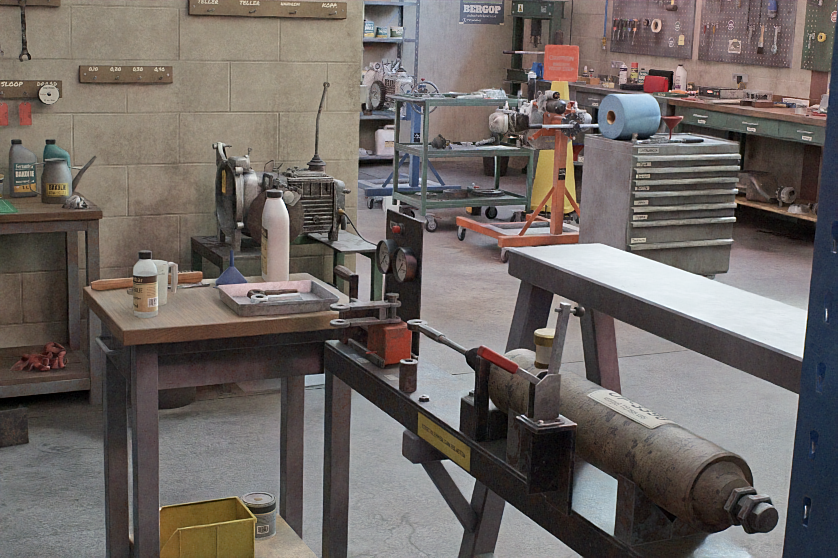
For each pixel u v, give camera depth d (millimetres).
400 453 4520
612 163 6799
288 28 5476
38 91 5062
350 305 2480
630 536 1701
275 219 3157
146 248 5406
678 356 5915
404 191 9226
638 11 11478
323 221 5308
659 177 6734
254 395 5120
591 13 12198
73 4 5076
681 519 1660
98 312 2933
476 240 8650
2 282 5179
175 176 5397
